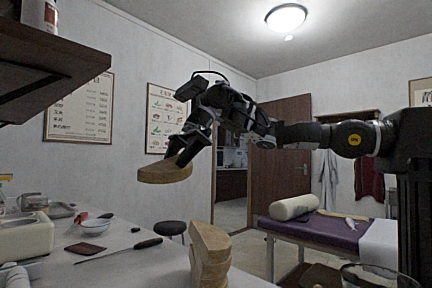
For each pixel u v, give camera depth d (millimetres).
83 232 763
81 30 1857
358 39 2528
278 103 3385
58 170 1720
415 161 555
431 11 2041
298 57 2994
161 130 2392
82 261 543
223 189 5865
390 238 1263
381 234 1330
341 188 2878
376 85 2680
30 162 1598
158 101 2372
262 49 2798
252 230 3546
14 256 525
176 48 2580
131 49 2176
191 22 2275
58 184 1718
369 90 2725
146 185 2265
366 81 2751
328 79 3052
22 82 430
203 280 390
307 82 3245
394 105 2555
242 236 3257
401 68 2529
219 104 532
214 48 2797
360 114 2728
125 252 608
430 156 516
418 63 2433
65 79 397
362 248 1184
